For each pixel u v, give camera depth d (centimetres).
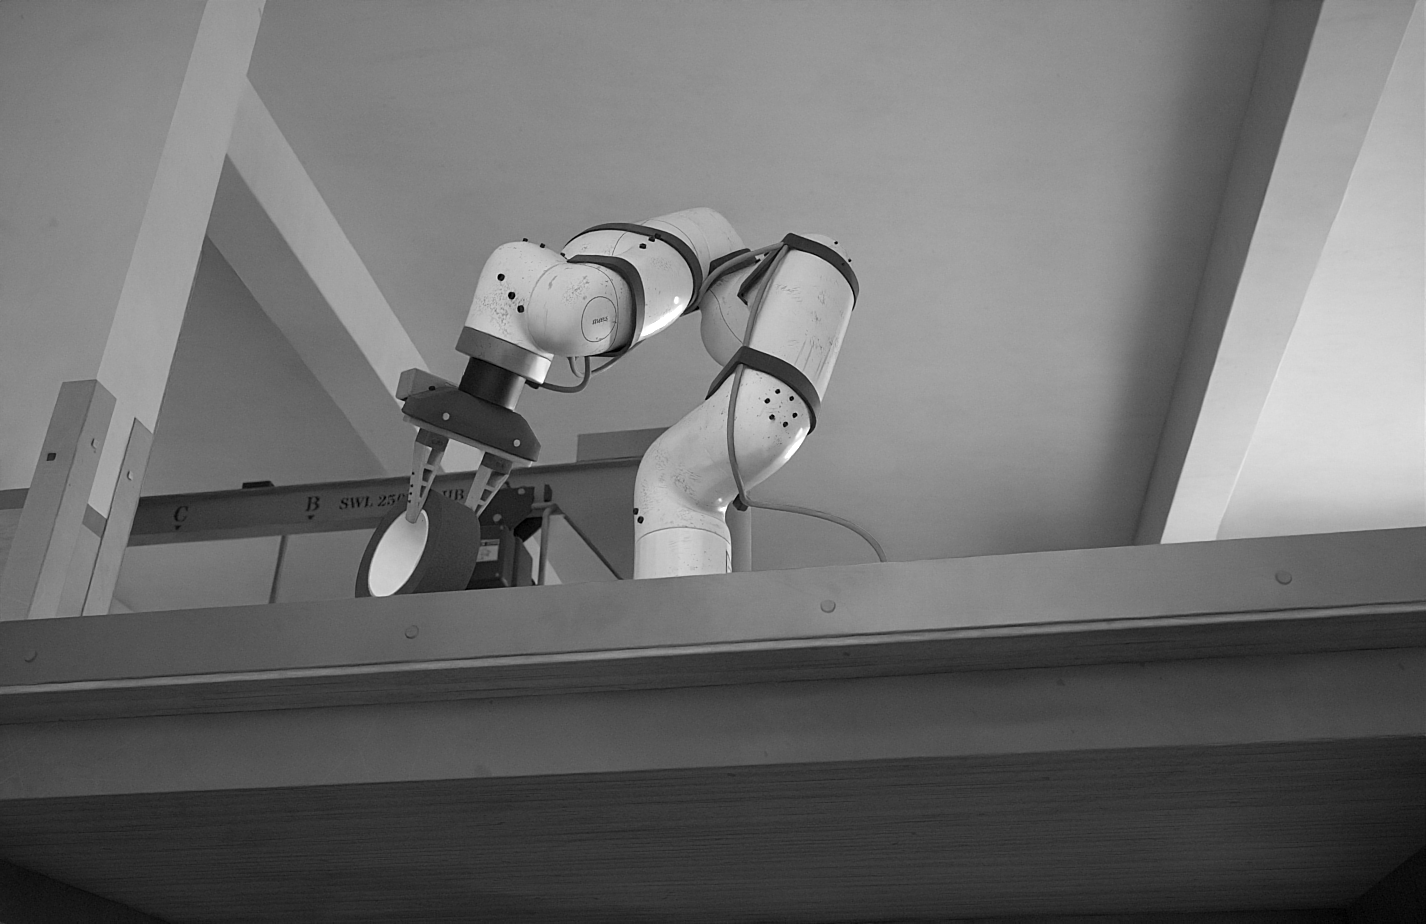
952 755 65.5
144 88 169.6
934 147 397.9
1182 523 548.0
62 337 149.4
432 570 101.1
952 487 583.0
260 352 493.3
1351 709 63.5
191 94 170.7
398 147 398.6
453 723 70.8
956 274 451.4
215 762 71.8
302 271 403.3
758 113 385.9
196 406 526.3
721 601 66.5
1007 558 65.1
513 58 367.9
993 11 353.0
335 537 627.4
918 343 487.1
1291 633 63.2
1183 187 413.1
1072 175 408.4
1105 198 417.6
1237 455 499.1
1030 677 66.9
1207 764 81.5
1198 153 399.9
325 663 68.3
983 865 105.0
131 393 151.9
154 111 166.9
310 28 358.8
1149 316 472.2
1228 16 354.3
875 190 414.7
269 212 381.0
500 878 109.3
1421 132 391.9
